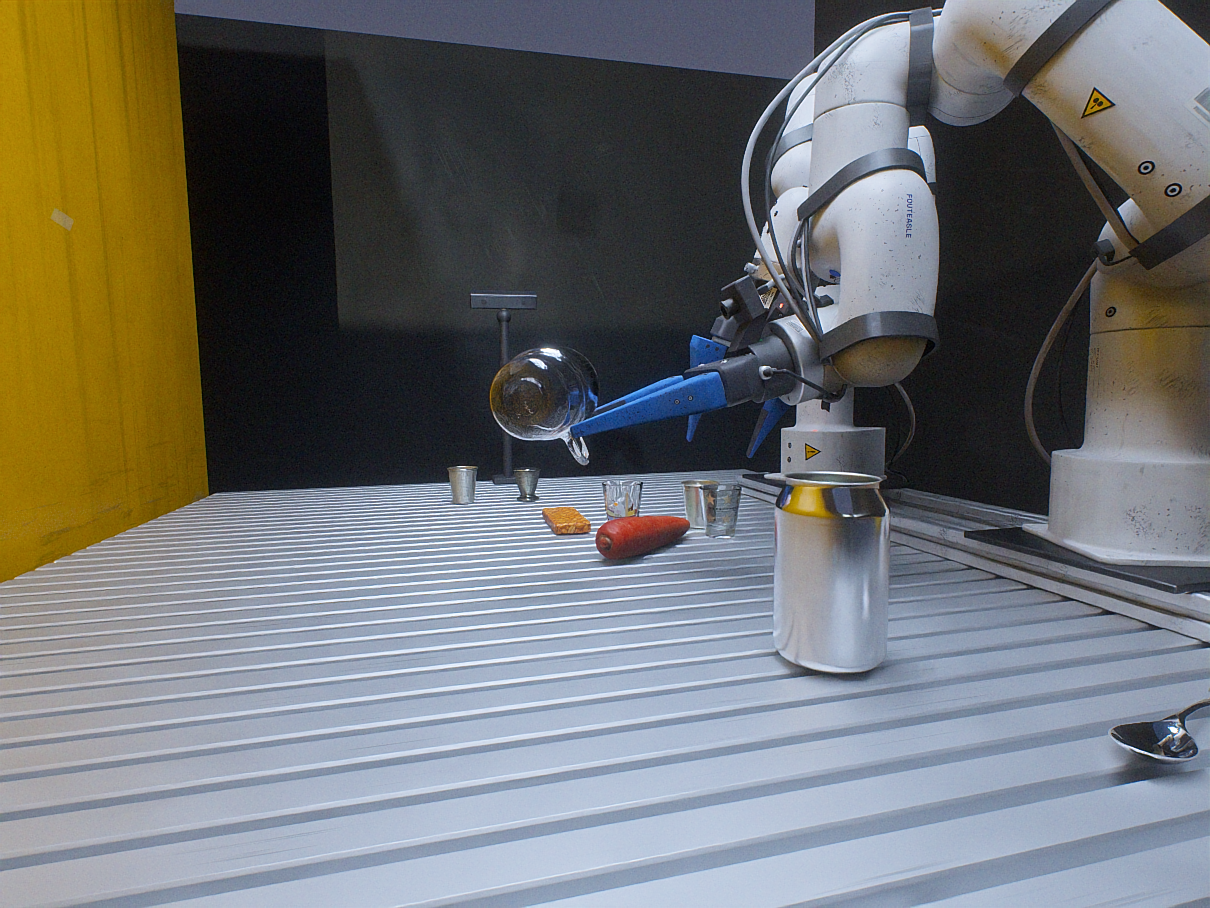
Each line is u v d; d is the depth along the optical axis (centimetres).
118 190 93.9
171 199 112.0
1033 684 36.2
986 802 26.5
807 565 36.8
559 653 41.6
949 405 267.2
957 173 258.7
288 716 33.7
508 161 299.4
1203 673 37.8
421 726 33.4
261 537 78.1
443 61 289.2
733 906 20.8
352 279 288.4
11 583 59.3
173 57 115.0
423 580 58.5
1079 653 40.4
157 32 108.8
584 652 42.0
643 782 27.6
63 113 80.9
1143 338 48.5
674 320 324.5
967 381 257.4
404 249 292.3
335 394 290.9
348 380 291.7
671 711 33.7
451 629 46.2
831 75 53.9
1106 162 41.4
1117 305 50.1
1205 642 42.2
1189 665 38.4
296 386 286.9
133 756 30.3
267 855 23.4
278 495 111.6
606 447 322.1
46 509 74.8
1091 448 52.3
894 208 48.9
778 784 27.7
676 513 89.7
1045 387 223.7
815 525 36.3
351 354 291.0
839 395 56.4
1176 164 39.2
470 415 305.4
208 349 277.6
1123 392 49.7
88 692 36.8
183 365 114.6
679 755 30.0
